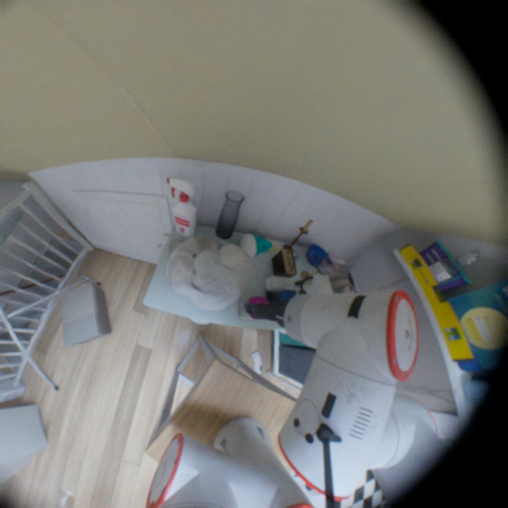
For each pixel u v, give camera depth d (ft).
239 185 1.395
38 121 0.414
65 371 1.854
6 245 2.537
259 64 0.209
